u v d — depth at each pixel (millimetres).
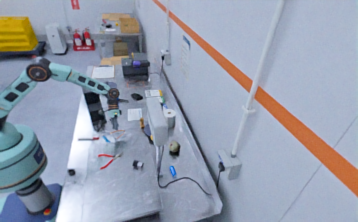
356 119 411
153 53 2904
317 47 473
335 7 423
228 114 938
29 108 2852
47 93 3193
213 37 989
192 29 1255
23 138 1199
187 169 1180
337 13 421
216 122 1080
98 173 1026
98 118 1434
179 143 1348
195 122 1428
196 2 1140
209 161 1255
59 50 4335
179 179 1117
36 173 1252
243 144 843
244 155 846
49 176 2006
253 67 714
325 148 484
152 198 940
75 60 4286
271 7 596
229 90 901
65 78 1051
